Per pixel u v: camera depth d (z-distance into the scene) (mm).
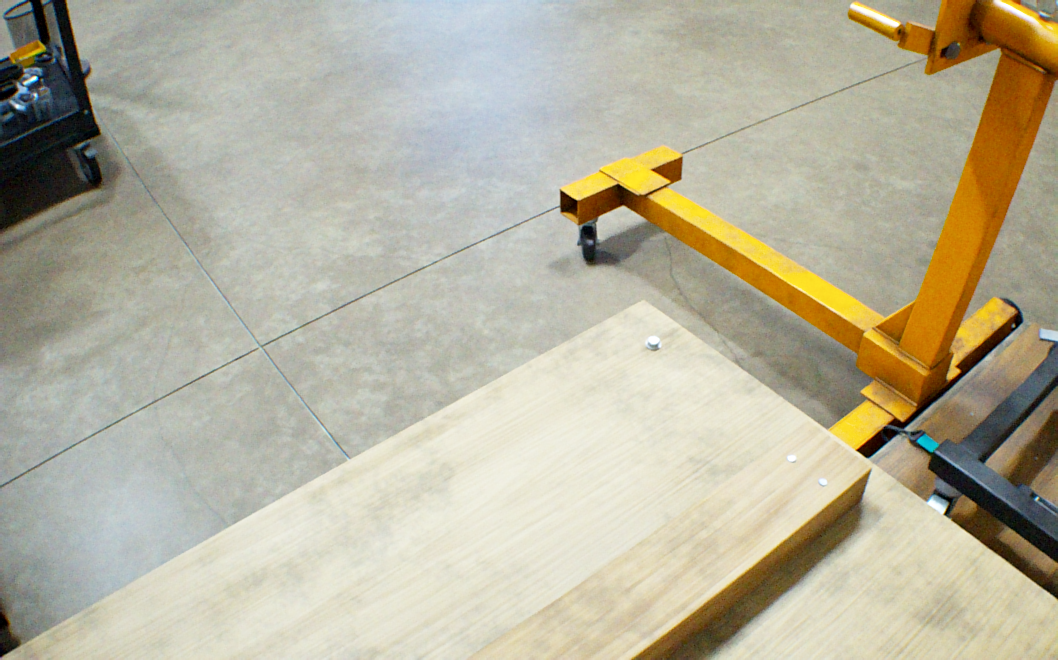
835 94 2729
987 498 1182
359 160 2385
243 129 2561
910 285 1981
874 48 3056
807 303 1685
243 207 2219
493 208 2192
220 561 611
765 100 2672
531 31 3086
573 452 700
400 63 2888
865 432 1510
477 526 645
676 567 575
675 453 700
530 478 680
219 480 1534
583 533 642
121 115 2711
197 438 1609
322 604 590
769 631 580
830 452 649
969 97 2782
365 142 2463
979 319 1743
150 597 583
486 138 2465
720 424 723
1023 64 1105
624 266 2015
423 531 640
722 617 589
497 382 757
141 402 1678
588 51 2940
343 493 665
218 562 611
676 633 549
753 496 619
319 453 1590
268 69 2910
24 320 1879
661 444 707
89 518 1450
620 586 564
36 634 1254
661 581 567
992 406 1502
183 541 1427
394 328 1852
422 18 3220
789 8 3336
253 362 1771
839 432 1510
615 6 3290
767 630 581
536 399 743
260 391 1708
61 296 1947
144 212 2221
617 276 1987
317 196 2248
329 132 2518
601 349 789
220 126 2587
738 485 627
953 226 1337
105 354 1787
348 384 1726
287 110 2646
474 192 2249
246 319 1875
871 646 569
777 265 1739
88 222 2197
